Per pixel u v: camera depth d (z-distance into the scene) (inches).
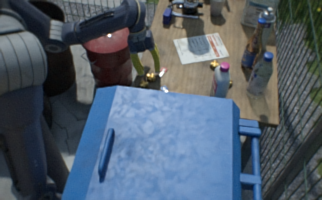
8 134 27.47
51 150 47.97
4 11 25.60
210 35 56.44
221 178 34.74
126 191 33.64
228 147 37.01
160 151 36.50
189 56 53.27
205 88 49.32
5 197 69.55
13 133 27.32
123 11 42.90
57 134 79.38
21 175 31.66
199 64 52.30
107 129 38.09
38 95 26.70
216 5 57.48
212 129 38.41
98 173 33.99
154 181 34.36
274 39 56.26
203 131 38.21
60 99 85.79
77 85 88.78
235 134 38.91
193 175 34.86
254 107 47.37
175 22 58.39
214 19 59.12
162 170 35.13
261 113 46.75
